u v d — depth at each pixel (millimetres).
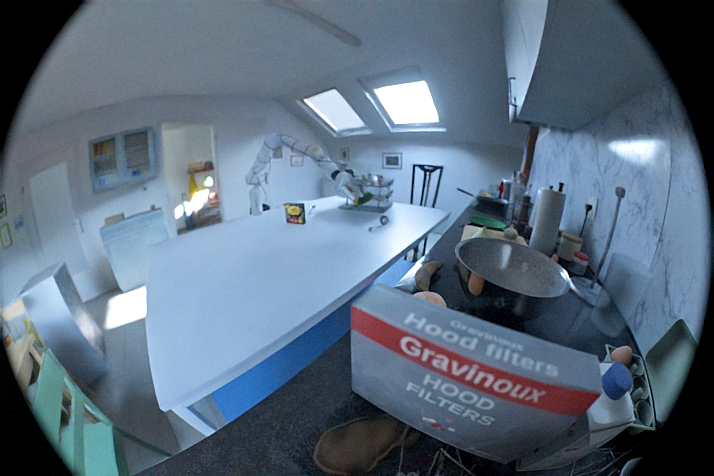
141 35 416
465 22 818
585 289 291
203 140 3740
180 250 852
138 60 651
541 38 151
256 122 2650
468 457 108
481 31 862
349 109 2900
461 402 106
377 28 1123
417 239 972
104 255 1397
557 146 791
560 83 263
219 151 2449
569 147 610
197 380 269
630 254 189
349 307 1337
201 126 3535
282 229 1128
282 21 942
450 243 623
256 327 430
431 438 138
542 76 281
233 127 2450
